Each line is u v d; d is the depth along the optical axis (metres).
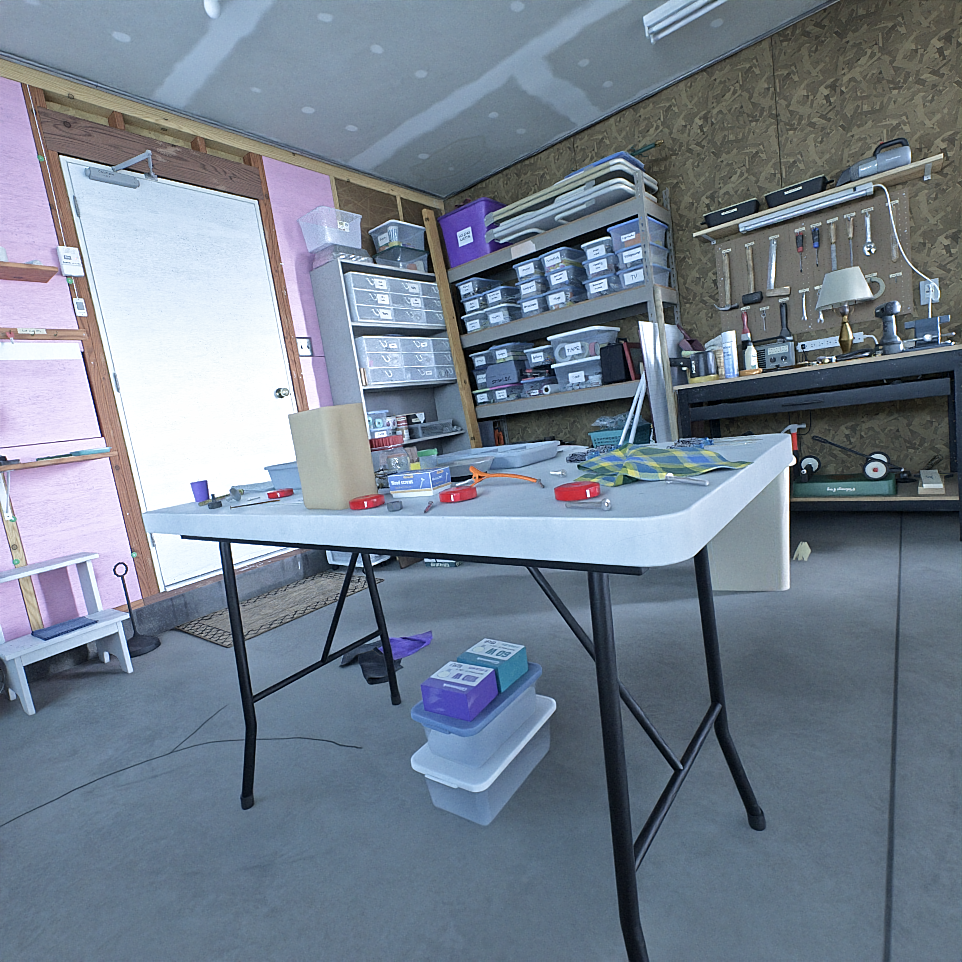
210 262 2.927
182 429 2.784
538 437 4.297
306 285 3.394
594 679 1.624
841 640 1.637
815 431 3.111
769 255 3.034
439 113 3.164
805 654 1.588
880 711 1.285
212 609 2.870
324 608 2.677
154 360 2.692
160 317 2.721
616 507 0.515
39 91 2.369
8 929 1.031
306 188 3.419
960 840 0.922
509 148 3.716
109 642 2.286
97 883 1.113
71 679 2.242
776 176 2.995
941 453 2.783
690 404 3.093
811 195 2.769
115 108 2.597
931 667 1.431
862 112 2.721
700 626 1.870
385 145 3.432
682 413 2.926
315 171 3.479
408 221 4.131
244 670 1.238
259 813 1.251
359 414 0.797
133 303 2.628
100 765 1.556
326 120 3.066
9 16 2.074
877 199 2.731
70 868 1.167
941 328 2.692
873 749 1.165
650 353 2.948
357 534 0.711
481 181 4.175
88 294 2.485
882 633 1.642
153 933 0.975
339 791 1.287
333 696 1.760
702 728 0.903
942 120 2.550
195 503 1.242
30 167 2.336
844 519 2.871
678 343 3.324
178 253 2.800
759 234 3.077
